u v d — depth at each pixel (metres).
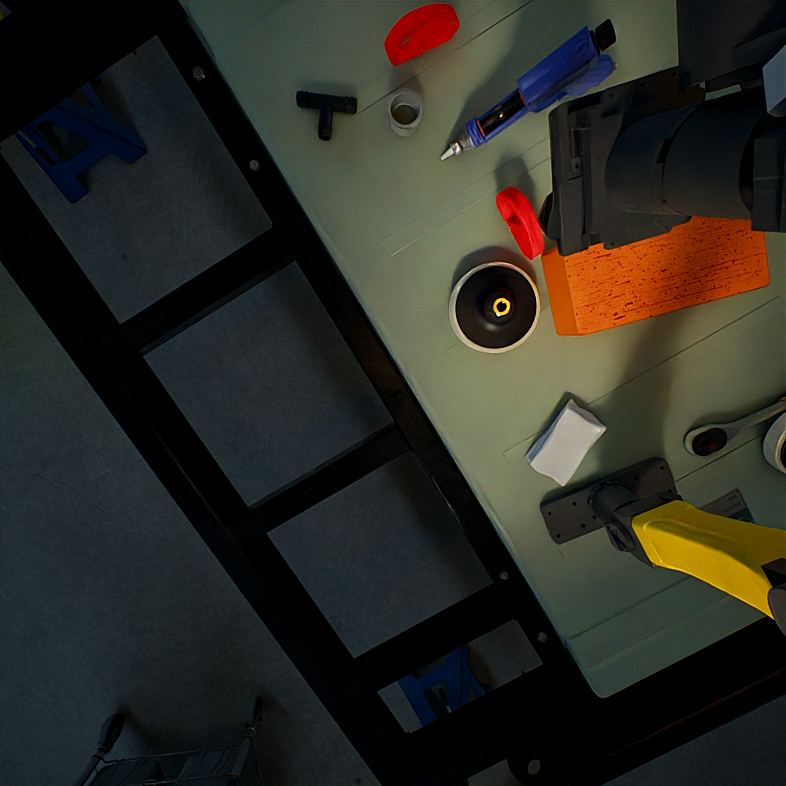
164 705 1.299
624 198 0.247
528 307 0.522
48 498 1.187
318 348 1.123
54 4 0.549
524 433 0.576
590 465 0.584
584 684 0.727
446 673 1.205
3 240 0.598
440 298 0.545
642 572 0.611
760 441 0.581
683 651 0.633
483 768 0.750
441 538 1.214
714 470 0.586
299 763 1.337
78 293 0.654
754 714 1.318
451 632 0.706
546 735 0.722
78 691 1.289
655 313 0.486
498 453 0.580
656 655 0.633
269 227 1.072
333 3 0.490
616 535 0.486
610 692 0.642
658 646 0.631
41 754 1.325
